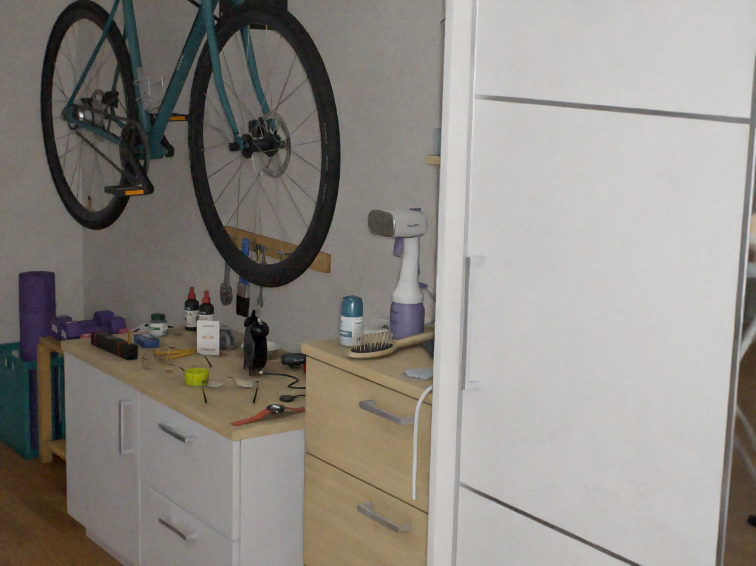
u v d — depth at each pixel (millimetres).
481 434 2098
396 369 2562
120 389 3417
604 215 1834
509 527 2062
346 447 2669
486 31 2001
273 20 3086
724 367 1685
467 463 2134
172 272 4237
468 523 2146
